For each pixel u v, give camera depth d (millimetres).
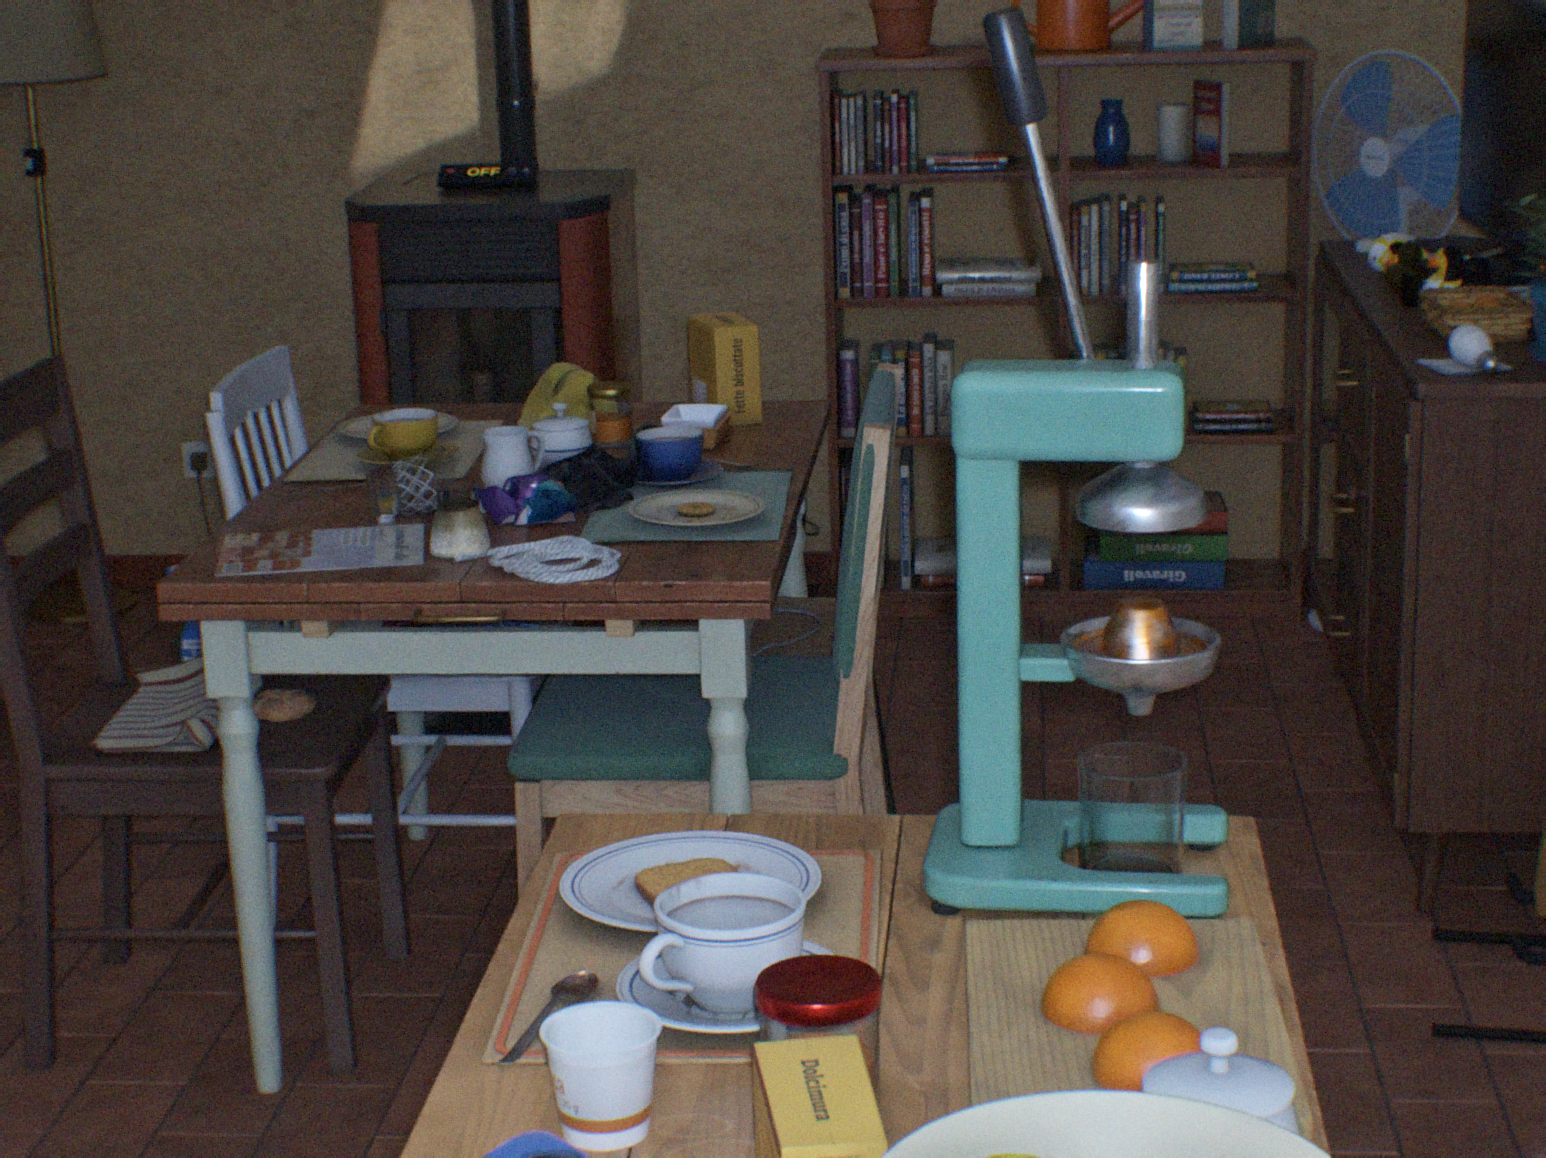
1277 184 5788
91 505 4009
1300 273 5555
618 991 1767
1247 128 5761
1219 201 5809
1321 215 5824
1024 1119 1436
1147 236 5843
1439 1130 3535
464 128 5940
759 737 3644
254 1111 3688
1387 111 5364
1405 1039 3798
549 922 1931
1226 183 5797
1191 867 2006
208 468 6202
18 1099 3745
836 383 5718
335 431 4330
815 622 4263
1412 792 4105
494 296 5230
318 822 3698
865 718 3970
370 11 5888
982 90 5790
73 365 6170
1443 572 4007
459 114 5932
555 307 5247
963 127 5815
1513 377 3949
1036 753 4994
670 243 5969
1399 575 4060
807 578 6140
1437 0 5680
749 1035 1742
